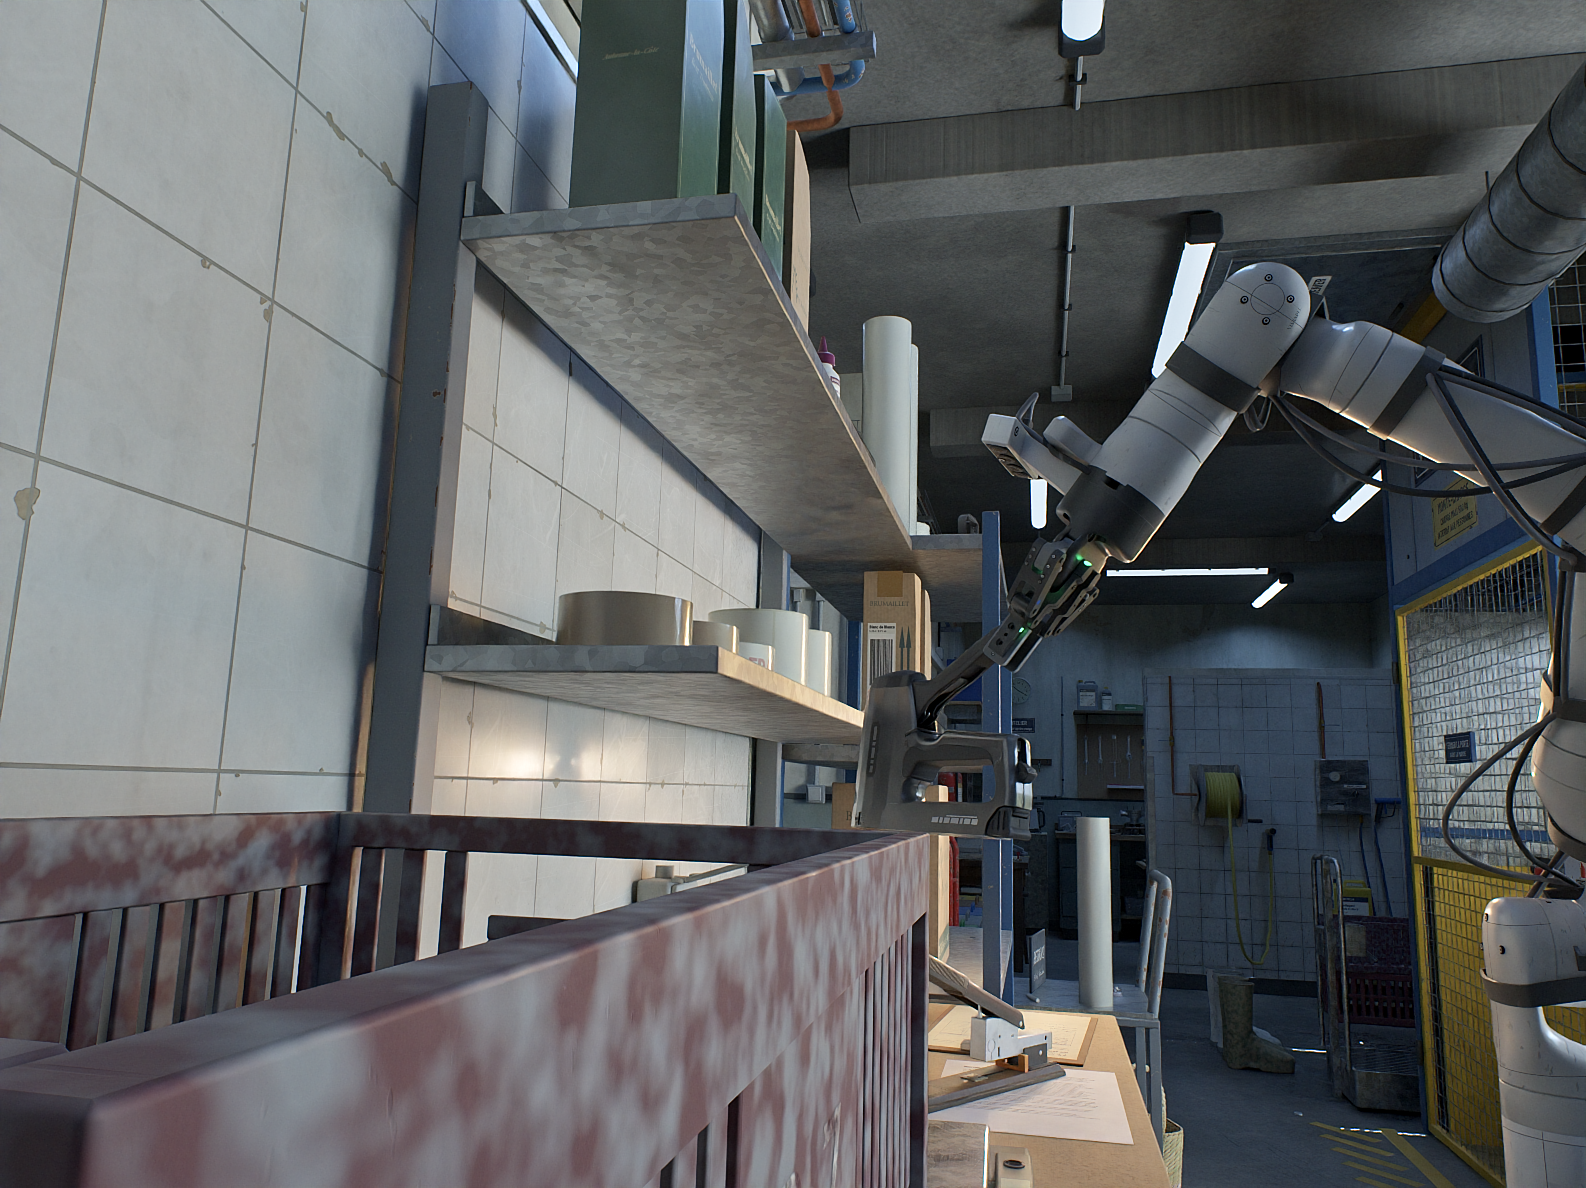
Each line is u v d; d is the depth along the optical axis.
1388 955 6.252
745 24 1.105
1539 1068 0.946
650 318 1.007
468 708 0.976
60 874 0.520
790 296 1.282
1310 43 2.635
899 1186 0.574
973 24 2.602
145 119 0.627
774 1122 0.307
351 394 0.813
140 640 0.620
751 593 1.943
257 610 0.713
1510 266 2.633
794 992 0.302
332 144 0.794
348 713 0.806
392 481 0.864
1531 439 0.797
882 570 2.195
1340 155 2.775
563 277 0.930
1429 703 4.468
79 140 0.583
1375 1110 4.492
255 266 0.714
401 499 0.842
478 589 0.995
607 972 0.174
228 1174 0.093
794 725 1.382
